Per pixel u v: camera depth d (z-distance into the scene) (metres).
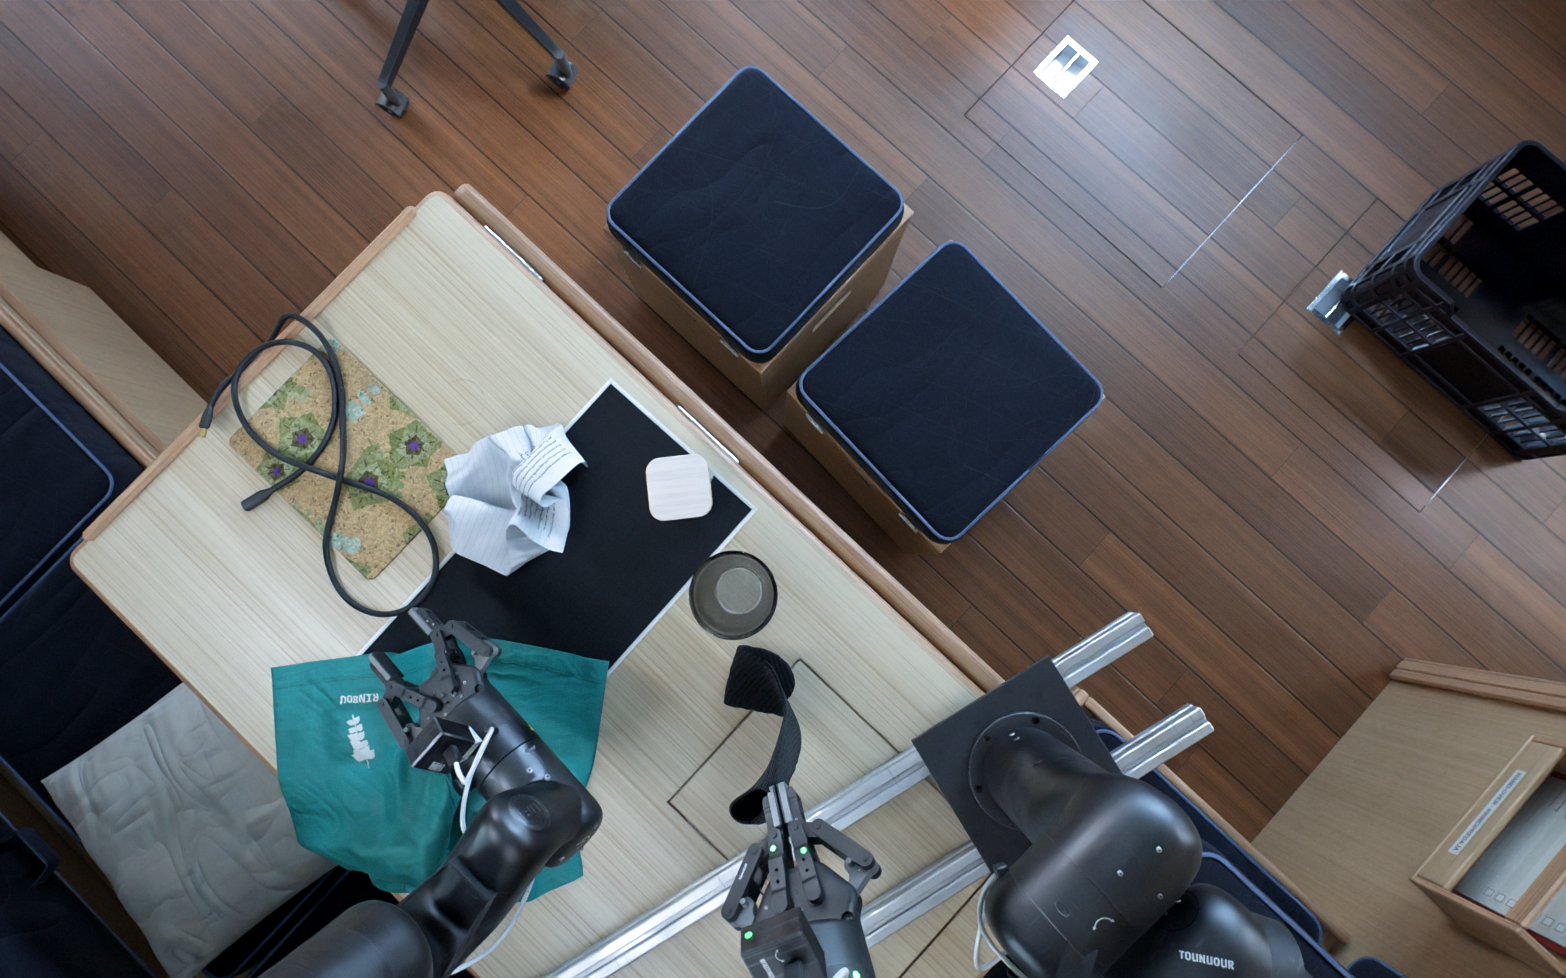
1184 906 0.673
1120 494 1.743
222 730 1.188
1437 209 1.682
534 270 1.062
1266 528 1.734
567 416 1.018
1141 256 1.786
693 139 1.367
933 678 0.987
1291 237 1.787
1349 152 1.802
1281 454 1.747
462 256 1.037
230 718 0.991
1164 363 1.766
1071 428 1.323
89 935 1.195
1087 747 0.943
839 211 1.347
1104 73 1.822
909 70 1.827
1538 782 1.154
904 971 0.964
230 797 1.173
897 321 1.336
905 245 1.793
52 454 1.326
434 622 0.901
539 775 0.823
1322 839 1.538
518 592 0.996
